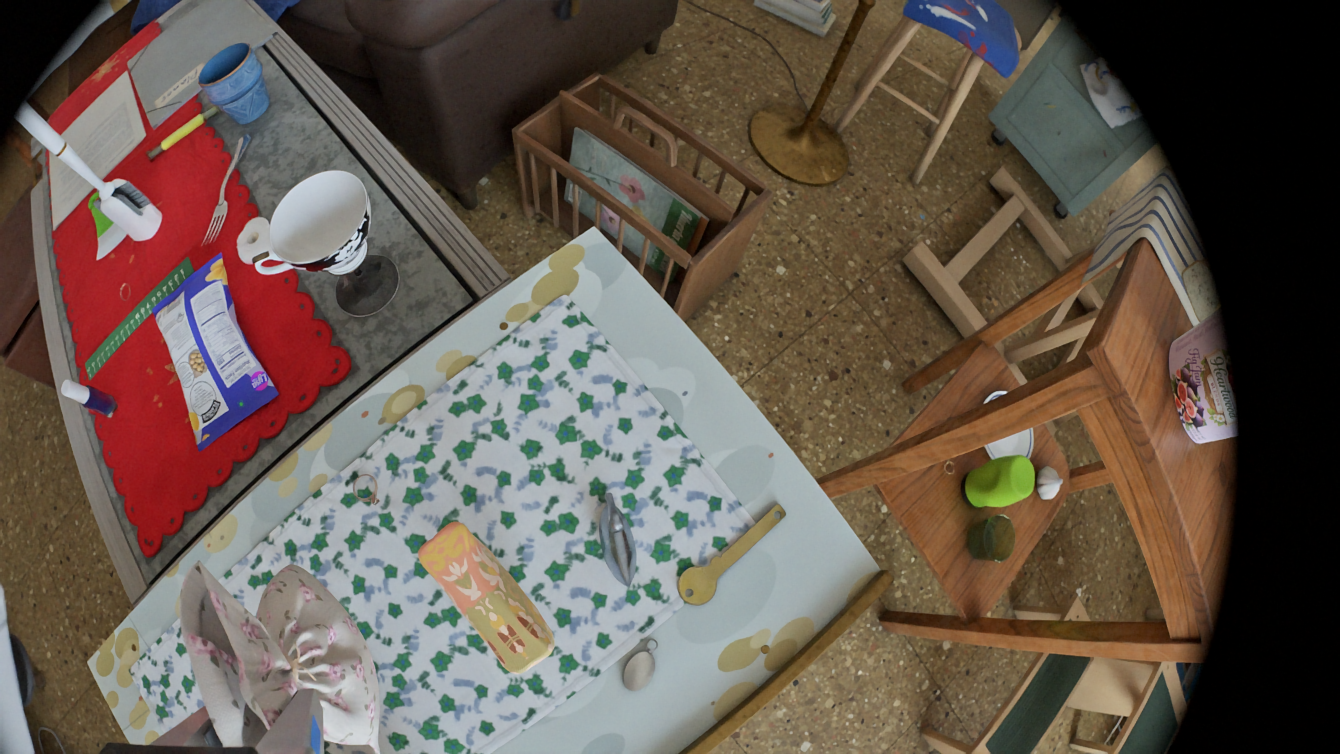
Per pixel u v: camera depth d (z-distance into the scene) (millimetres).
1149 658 368
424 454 436
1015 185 1207
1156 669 617
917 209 1257
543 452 436
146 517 513
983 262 1234
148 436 530
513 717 402
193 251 571
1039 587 1083
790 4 1330
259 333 550
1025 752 808
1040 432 827
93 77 666
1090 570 1087
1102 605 1068
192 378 511
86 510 1111
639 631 414
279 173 589
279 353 546
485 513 428
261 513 428
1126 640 406
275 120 607
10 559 1079
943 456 597
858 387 1167
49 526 1101
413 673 407
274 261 564
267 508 429
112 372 545
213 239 573
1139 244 318
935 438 593
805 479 434
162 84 629
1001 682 1045
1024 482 674
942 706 1041
